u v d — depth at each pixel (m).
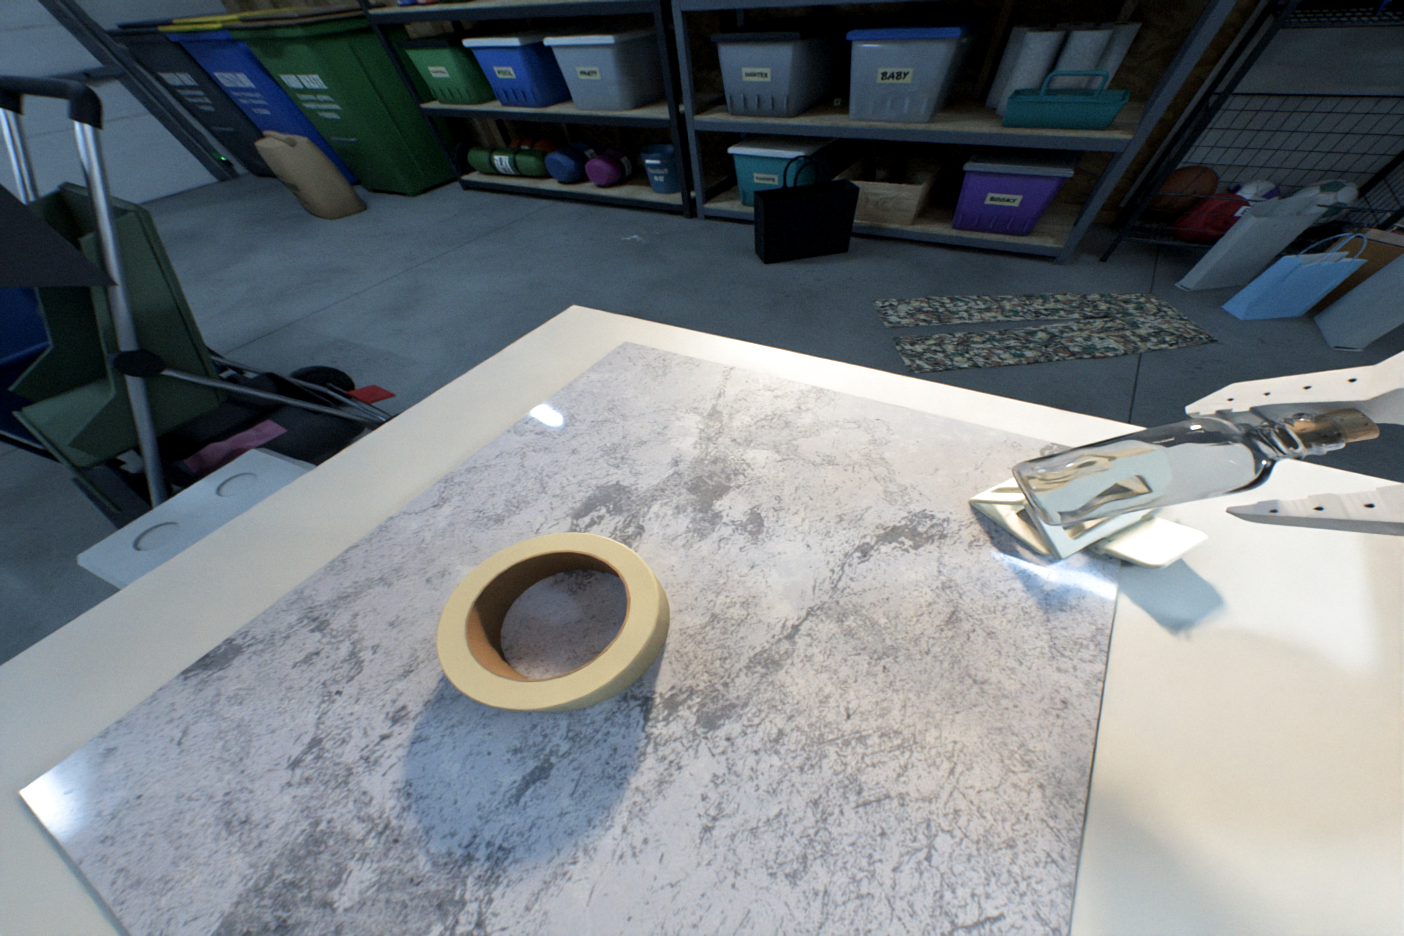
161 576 0.307
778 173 2.267
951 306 1.874
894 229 2.235
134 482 1.362
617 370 0.425
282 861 0.201
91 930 0.191
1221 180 1.991
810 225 2.107
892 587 0.268
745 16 2.175
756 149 2.212
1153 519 0.276
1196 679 0.228
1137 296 1.849
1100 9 1.801
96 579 1.255
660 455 0.350
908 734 0.218
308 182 2.842
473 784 0.216
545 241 2.590
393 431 0.390
